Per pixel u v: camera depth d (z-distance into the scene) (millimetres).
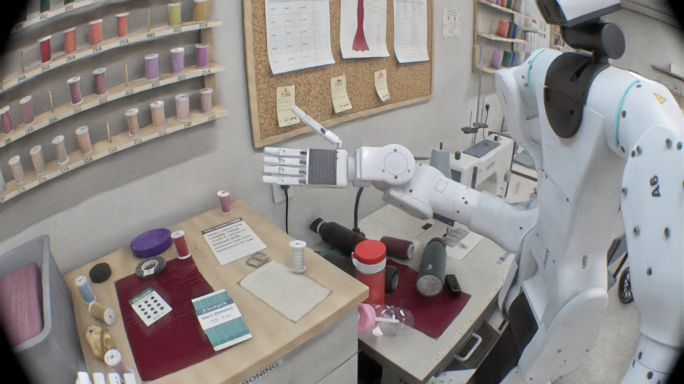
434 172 691
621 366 1150
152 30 555
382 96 1166
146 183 706
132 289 548
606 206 371
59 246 558
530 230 573
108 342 390
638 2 2556
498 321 1655
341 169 698
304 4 833
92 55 508
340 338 605
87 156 521
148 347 432
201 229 747
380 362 725
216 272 614
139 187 695
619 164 318
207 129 785
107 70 549
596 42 291
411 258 1025
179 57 606
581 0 261
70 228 576
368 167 660
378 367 1457
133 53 580
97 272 560
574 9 271
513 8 1719
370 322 633
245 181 917
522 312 562
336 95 1033
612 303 1587
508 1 1579
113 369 375
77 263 604
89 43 492
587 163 332
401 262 1010
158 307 515
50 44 419
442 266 867
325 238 1064
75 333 396
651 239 180
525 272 567
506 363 581
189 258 648
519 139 597
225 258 652
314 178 687
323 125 1034
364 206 1337
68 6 375
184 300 539
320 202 1156
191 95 723
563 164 397
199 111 716
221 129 813
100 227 638
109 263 612
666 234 160
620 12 3387
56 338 289
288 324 507
